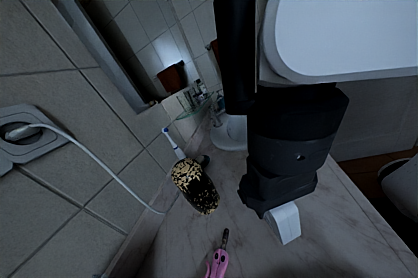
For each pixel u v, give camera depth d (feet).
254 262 0.761
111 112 1.122
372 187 2.883
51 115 0.793
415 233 1.824
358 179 3.119
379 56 0.196
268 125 0.369
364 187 2.942
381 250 0.615
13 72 0.700
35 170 0.695
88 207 0.854
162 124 1.670
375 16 0.176
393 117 2.829
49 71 0.828
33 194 0.673
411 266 0.551
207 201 1.054
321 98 0.318
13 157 0.624
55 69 0.856
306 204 0.897
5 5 0.725
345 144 3.324
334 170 1.009
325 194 0.900
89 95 1.000
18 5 0.770
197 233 1.039
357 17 0.181
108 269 0.856
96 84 1.062
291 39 0.210
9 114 0.641
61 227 0.733
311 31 0.200
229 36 0.331
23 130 0.604
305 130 0.328
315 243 0.723
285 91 0.329
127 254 0.943
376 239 0.648
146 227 1.116
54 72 0.848
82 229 0.807
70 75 0.921
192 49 3.208
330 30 0.194
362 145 3.279
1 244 0.570
